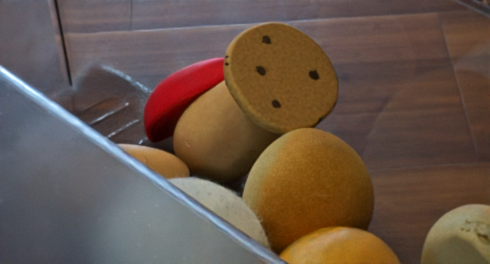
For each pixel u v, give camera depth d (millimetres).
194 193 758
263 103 827
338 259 743
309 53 856
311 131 813
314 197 784
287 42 853
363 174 815
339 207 795
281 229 785
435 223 782
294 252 757
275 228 785
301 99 839
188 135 893
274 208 782
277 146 800
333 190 791
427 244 771
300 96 840
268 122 824
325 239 755
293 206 781
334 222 795
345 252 746
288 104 834
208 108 885
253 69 835
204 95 896
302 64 851
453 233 750
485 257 734
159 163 876
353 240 754
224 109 878
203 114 887
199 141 888
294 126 829
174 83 908
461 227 749
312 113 838
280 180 783
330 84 853
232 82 826
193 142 891
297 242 765
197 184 768
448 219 769
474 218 753
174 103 904
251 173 804
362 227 820
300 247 757
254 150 888
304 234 788
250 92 827
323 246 750
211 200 755
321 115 840
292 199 781
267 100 829
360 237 759
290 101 836
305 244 758
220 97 881
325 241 754
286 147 796
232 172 898
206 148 888
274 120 825
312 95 844
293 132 812
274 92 834
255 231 760
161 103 910
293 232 786
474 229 745
